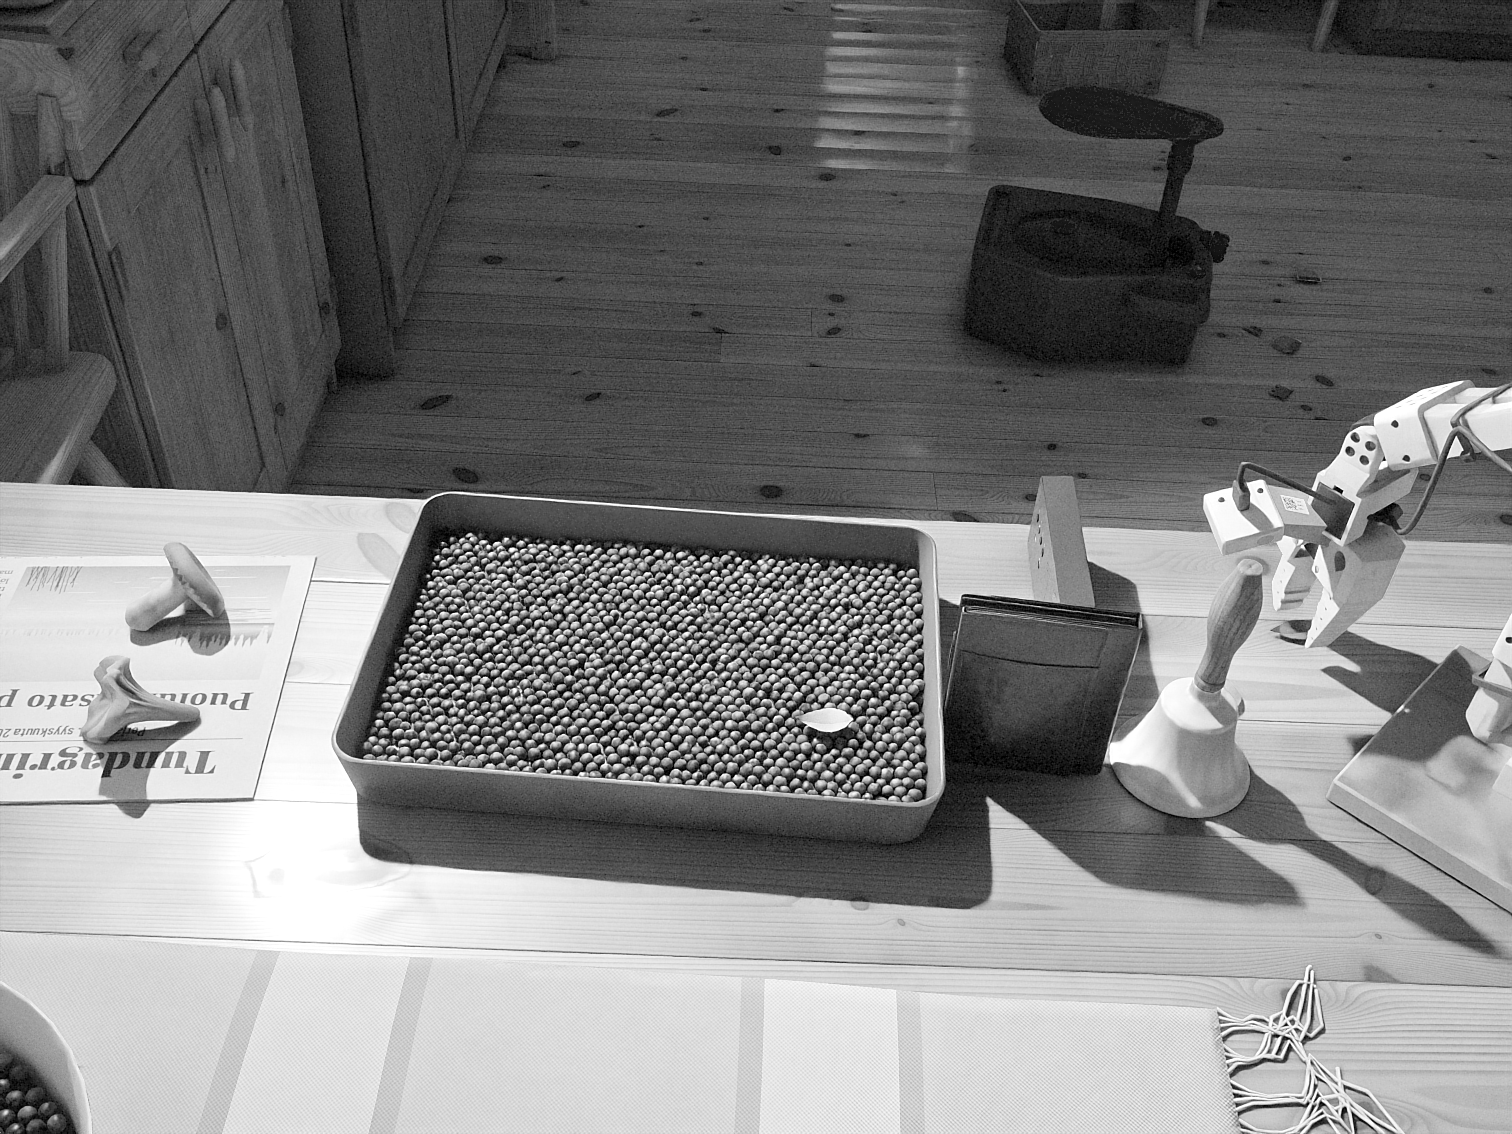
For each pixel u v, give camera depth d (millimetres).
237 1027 721
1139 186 3075
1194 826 843
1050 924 788
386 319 2368
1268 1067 729
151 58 1485
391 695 870
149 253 1592
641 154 3096
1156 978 765
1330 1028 747
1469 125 3374
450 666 889
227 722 871
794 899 794
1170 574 1010
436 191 2617
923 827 816
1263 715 912
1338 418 2456
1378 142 3286
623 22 3642
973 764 872
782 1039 728
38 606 939
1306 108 3412
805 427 2377
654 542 985
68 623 928
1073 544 929
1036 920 790
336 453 2275
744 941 772
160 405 1626
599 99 3296
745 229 2868
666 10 3715
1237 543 851
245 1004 731
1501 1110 716
